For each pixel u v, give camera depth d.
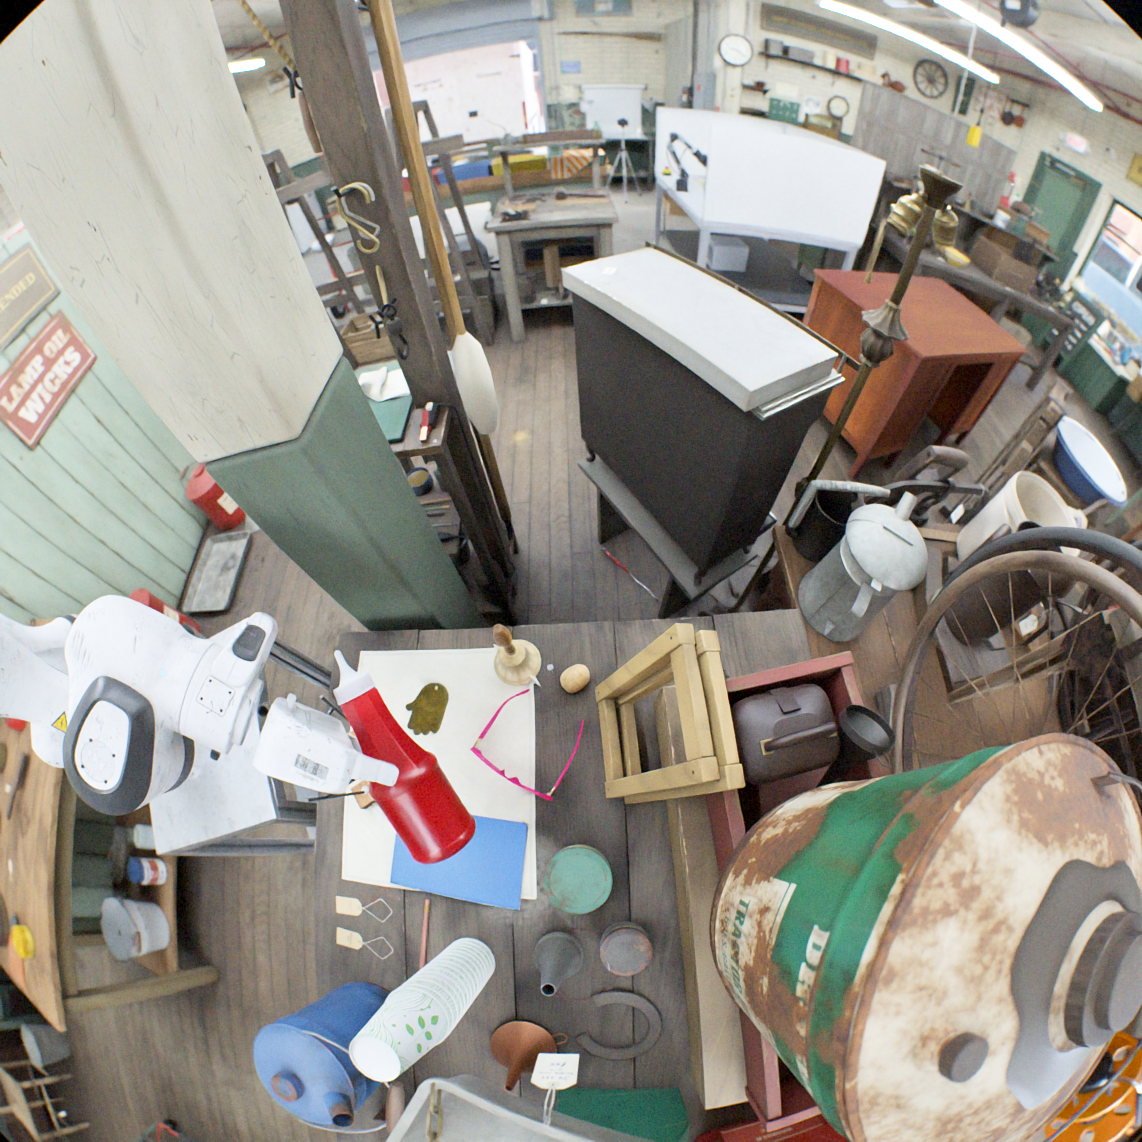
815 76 2.766
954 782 0.182
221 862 1.214
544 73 3.169
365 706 0.368
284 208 1.781
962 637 0.614
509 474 1.983
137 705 0.228
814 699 0.454
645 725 0.692
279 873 1.214
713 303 0.737
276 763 0.254
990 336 1.332
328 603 1.730
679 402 0.836
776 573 0.969
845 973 0.145
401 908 0.566
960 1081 0.064
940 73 1.998
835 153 1.362
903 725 0.629
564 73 3.177
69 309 0.856
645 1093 0.389
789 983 0.189
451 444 0.988
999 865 0.127
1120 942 0.057
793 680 0.516
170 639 0.268
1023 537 0.367
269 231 0.299
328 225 4.707
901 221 0.343
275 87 2.552
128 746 0.211
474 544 1.145
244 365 0.322
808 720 0.437
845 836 0.240
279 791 0.681
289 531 0.567
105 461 1.257
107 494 1.287
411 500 0.756
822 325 1.650
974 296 2.299
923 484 0.738
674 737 0.576
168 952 0.854
